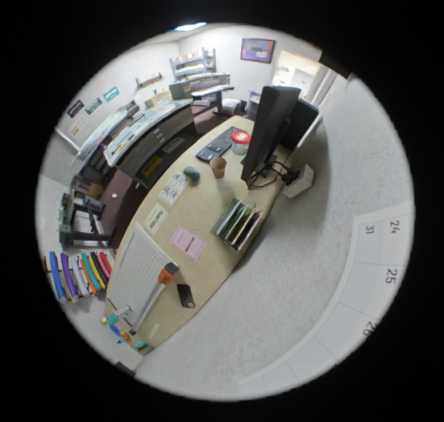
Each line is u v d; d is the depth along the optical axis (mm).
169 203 473
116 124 857
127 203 1423
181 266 407
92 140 651
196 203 474
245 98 1706
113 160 593
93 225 789
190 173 473
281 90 70
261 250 301
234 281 313
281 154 555
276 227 303
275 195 485
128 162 796
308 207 184
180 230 444
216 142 548
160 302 350
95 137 692
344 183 92
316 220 138
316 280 74
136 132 682
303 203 214
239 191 488
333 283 51
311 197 188
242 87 1393
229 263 414
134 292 334
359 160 58
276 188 494
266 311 104
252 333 81
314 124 354
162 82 1053
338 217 89
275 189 493
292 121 366
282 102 105
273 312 92
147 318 305
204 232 444
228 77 899
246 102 1738
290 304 81
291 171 236
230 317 158
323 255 87
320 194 156
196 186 494
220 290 359
